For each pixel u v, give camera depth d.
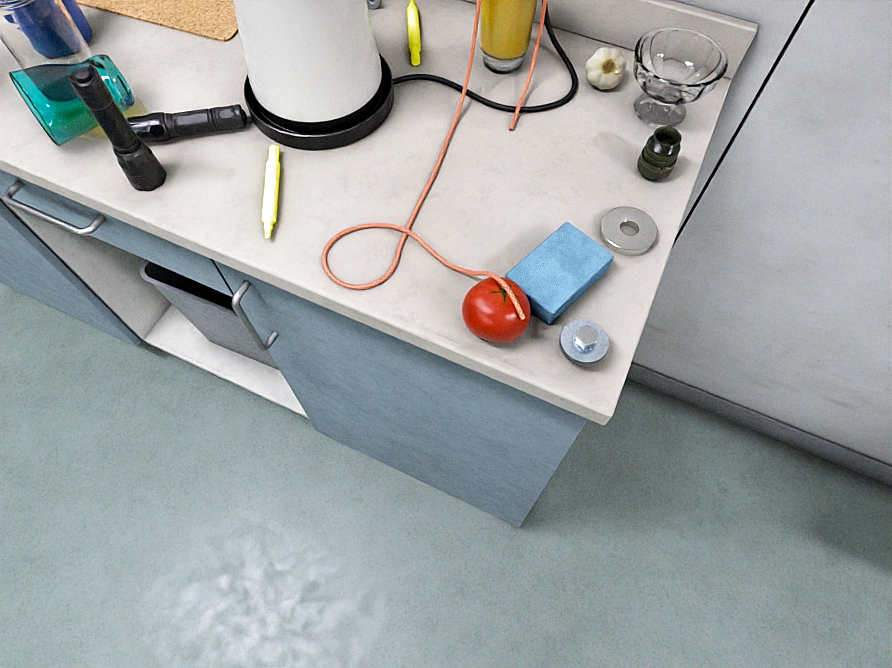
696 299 1.165
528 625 1.254
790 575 1.305
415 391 0.820
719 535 1.343
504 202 0.665
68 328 1.578
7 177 0.824
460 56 0.781
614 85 0.739
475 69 0.769
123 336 1.402
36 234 1.075
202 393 1.494
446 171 0.686
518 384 0.578
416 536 1.336
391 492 1.382
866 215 0.856
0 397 1.485
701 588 1.291
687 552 1.325
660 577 1.300
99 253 1.208
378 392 0.898
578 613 1.265
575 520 1.356
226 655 1.223
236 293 0.741
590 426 1.462
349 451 1.427
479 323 0.542
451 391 0.760
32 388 1.497
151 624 1.249
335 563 1.308
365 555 1.316
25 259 1.185
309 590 1.282
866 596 1.287
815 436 1.372
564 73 0.767
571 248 0.602
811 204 0.880
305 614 1.260
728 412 1.444
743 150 0.855
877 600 1.283
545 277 0.585
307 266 0.622
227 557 1.312
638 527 1.350
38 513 1.354
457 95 0.746
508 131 0.717
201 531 1.338
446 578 1.295
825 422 1.316
